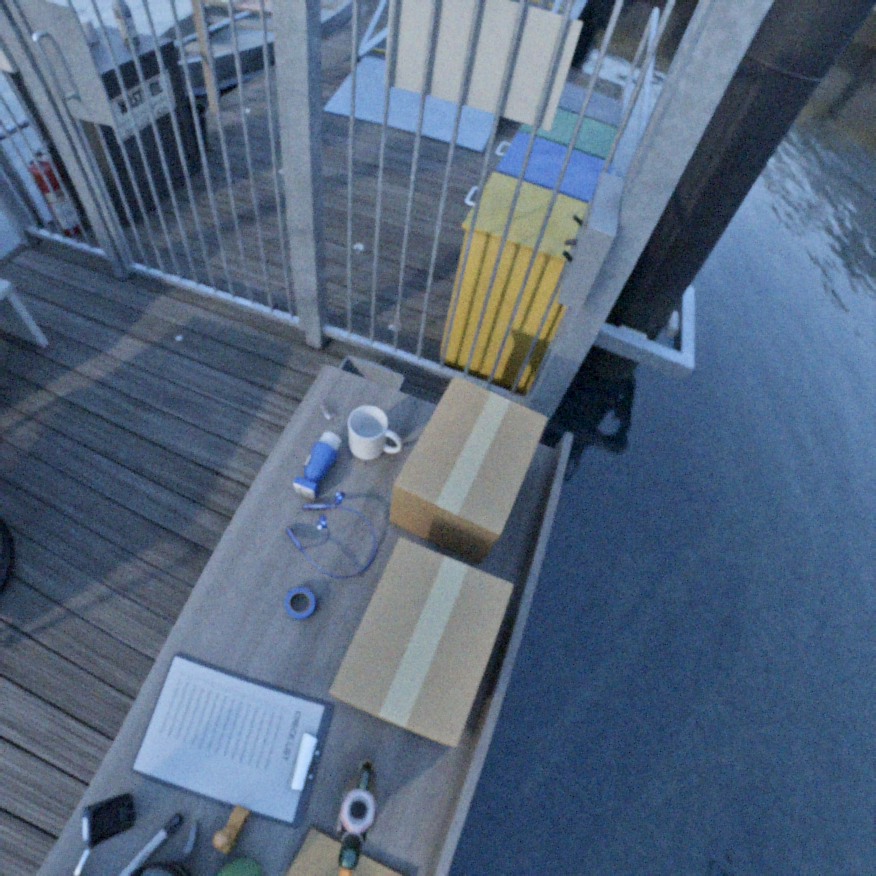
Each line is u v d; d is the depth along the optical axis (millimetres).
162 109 2464
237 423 2070
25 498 1737
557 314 1884
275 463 1080
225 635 877
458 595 808
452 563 836
